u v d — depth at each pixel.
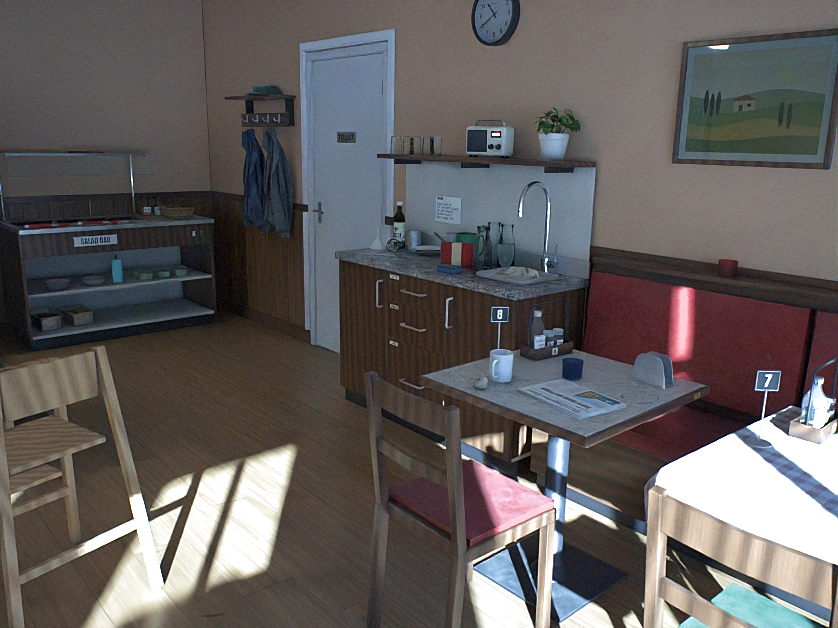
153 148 6.018
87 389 2.285
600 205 3.353
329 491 3.198
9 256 5.193
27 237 4.941
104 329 5.457
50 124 5.480
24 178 5.433
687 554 2.749
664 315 3.015
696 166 2.974
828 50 2.531
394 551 2.742
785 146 2.683
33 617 2.328
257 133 5.661
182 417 4.005
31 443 2.289
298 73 5.107
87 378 2.279
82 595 2.444
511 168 3.690
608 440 2.906
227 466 3.421
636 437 2.757
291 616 2.358
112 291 5.996
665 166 3.078
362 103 4.619
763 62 2.701
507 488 2.270
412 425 3.873
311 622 2.331
